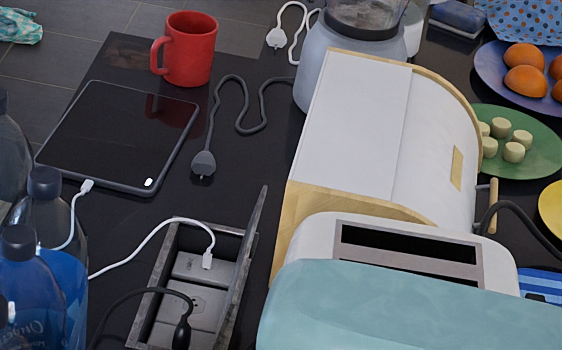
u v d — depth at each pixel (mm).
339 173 1489
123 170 1699
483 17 2209
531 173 1839
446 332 997
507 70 2110
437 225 1476
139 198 1670
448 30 2217
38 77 3613
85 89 1858
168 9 4076
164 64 1921
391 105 1639
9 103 3477
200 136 1817
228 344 1454
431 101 1689
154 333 1508
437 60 2116
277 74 1998
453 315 1016
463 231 1537
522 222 1750
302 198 1461
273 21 2149
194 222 1580
